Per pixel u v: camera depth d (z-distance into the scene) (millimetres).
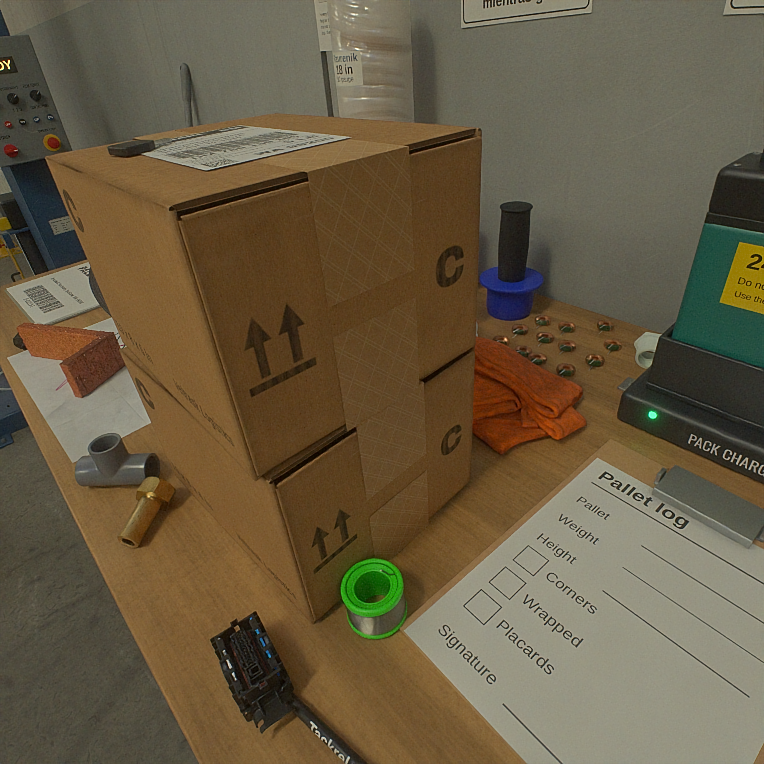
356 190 267
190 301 242
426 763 319
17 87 1717
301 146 301
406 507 433
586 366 673
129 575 454
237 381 264
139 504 492
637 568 418
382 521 413
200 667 380
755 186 408
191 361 294
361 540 402
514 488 506
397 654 378
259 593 430
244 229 233
